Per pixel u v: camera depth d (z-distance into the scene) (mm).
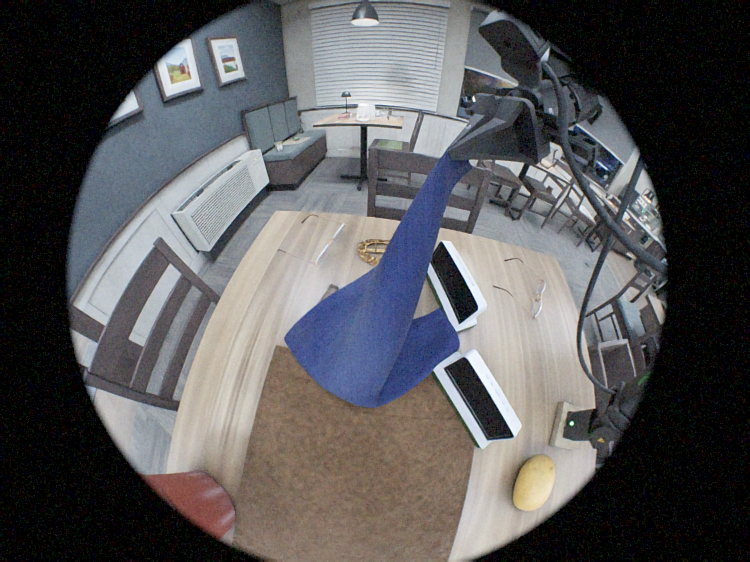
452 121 1814
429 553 83
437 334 297
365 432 221
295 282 372
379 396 242
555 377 241
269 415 225
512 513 102
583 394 202
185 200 1005
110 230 454
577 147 60
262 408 230
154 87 337
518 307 340
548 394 225
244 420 217
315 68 1429
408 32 954
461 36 857
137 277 256
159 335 313
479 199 588
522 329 310
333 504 148
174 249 1011
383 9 730
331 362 243
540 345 286
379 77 1500
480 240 453
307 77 1556
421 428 222
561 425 170
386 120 1375
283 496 148
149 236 762
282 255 412
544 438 176
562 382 232
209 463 156
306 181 2099
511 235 1628
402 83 1523
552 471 105
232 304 338
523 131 97
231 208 1382
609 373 298
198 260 1279
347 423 229
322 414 235
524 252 438
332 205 1777
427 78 1406
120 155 369
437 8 617
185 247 1115
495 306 343
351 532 117
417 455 197
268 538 91
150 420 558
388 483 172
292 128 1993
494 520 103
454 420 225
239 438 197
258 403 234
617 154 923
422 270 182
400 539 107
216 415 212
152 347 286
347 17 842
